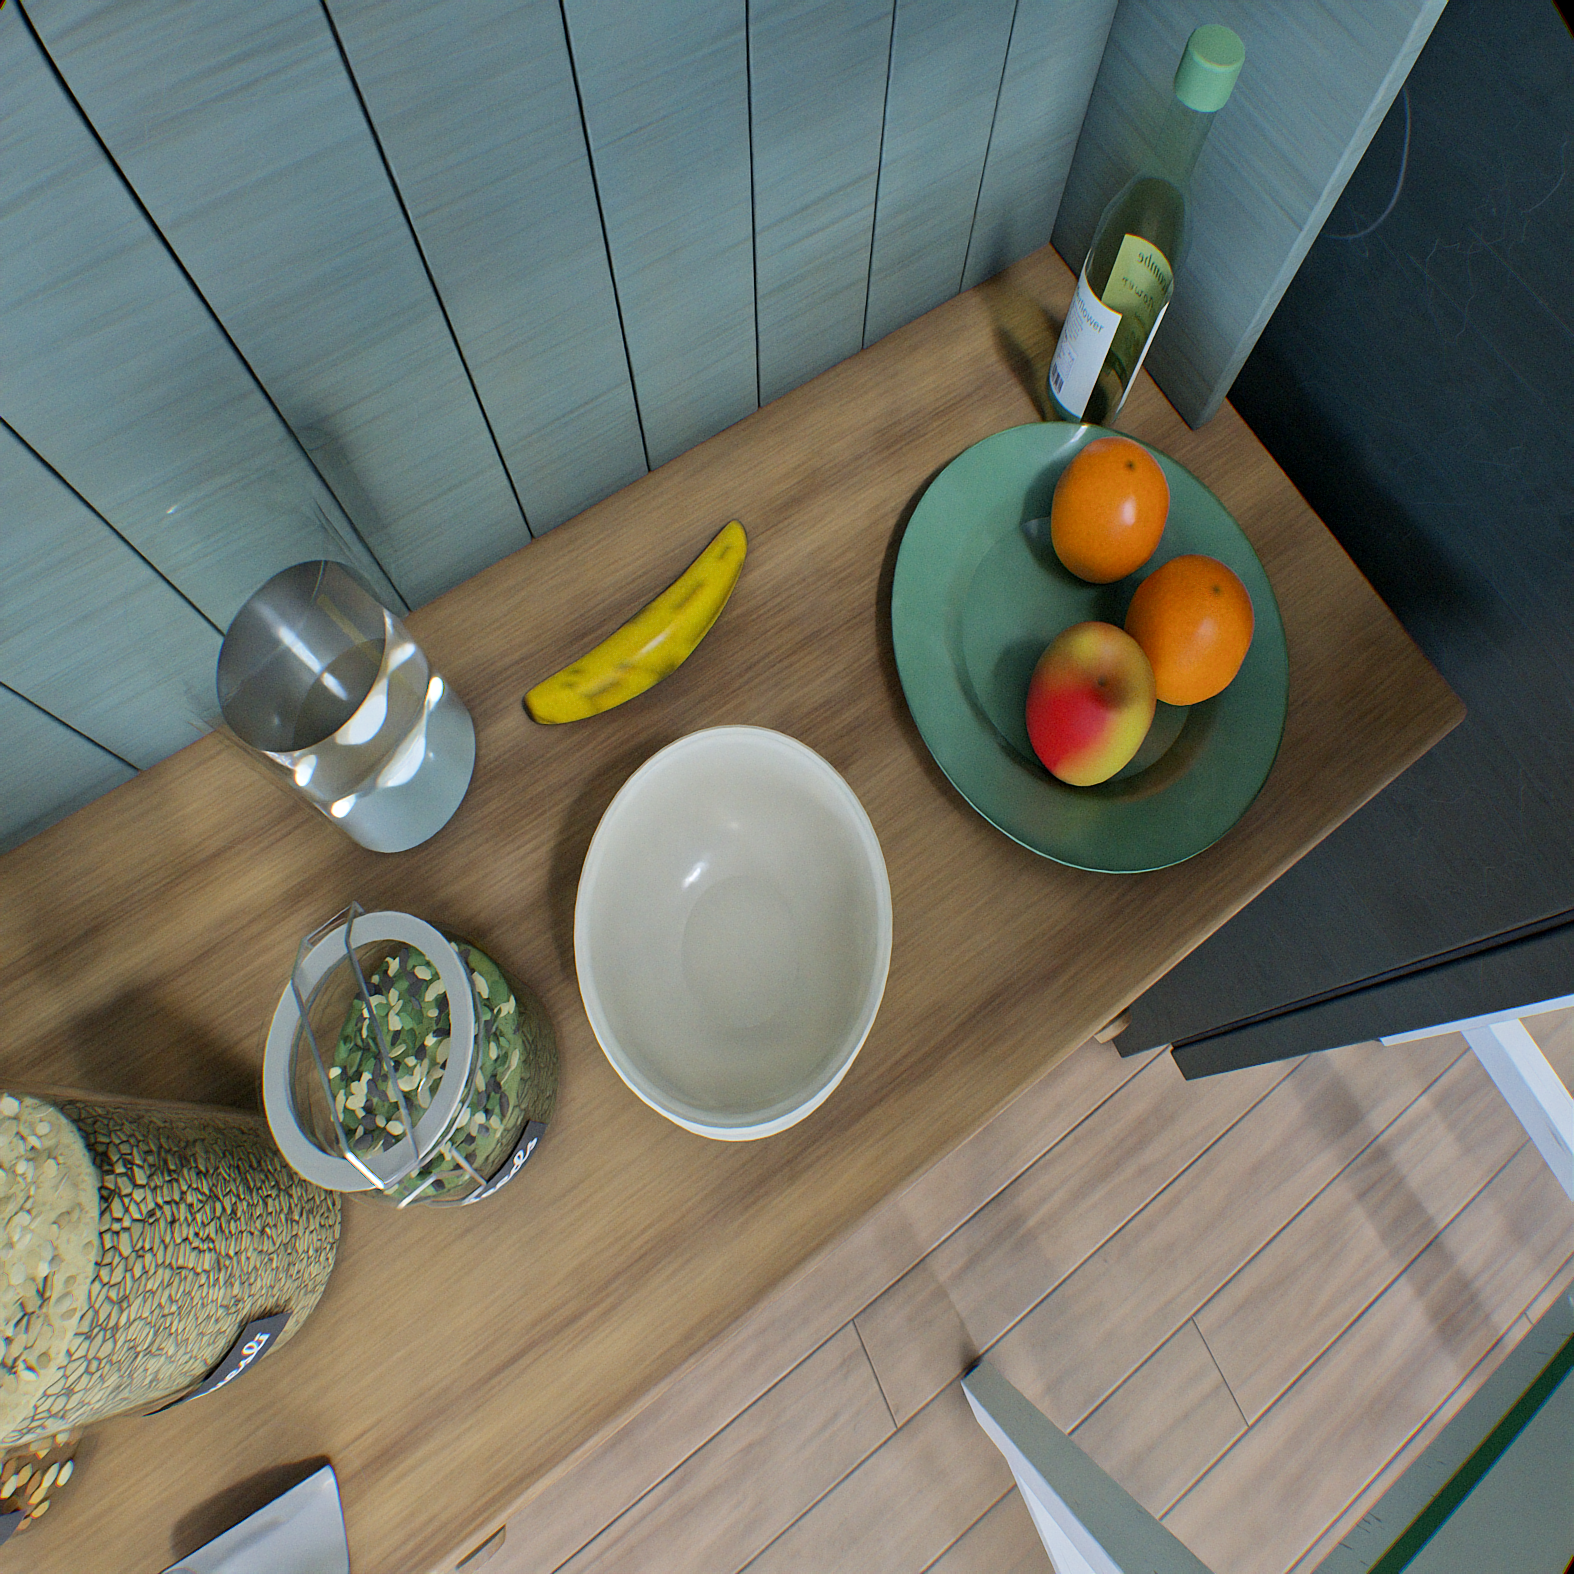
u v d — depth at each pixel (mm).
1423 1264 1202
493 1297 395
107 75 265
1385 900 686
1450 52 432
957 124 486
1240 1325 1179
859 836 352
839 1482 1121
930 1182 1244
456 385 421
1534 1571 362
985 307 600
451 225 363
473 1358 386
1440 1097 1278
